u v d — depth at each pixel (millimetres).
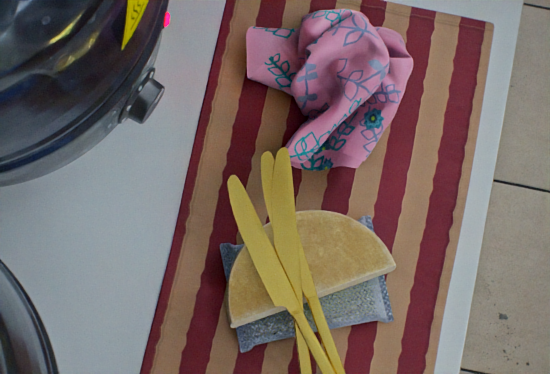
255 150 1009
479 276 1892
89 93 813
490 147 1011
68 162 948
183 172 1006
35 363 764
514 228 1908
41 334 809
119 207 1000
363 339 977
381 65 955
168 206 1000
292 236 922
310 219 955
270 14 1034
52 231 996
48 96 770
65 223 997
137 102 915
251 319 949
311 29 969
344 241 951
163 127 1014
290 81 1005
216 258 991
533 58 1966
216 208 999
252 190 1002
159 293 985
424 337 977
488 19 1034
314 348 936
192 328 979
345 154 979
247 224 912
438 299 984
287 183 913
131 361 974
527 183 1923
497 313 1880
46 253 992
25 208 1000
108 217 998
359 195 1001
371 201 1000
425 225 996
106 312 982
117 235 995
